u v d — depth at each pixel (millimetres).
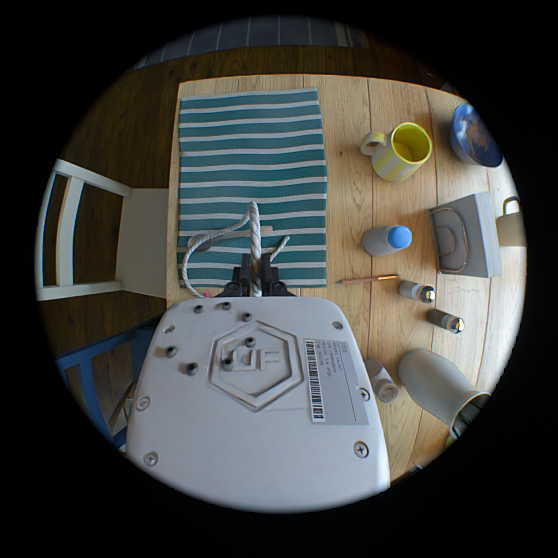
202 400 71
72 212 579
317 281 460
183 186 469
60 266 551
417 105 445
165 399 71
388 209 453
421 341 455
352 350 96
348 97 452
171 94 1237
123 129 1256
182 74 1232
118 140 1258
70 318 1299
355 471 56
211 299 116
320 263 459
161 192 786
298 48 1196
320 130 453
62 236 555
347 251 459
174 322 101
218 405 70
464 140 435
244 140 462
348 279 460
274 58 1204
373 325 459
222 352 89
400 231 345
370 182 454
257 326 101
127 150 1256
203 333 96
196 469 53
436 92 441
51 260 1300
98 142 1266
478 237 331
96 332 1290
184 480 50
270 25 1191
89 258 1282
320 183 455
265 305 114
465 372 451
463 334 450
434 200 448
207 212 469
